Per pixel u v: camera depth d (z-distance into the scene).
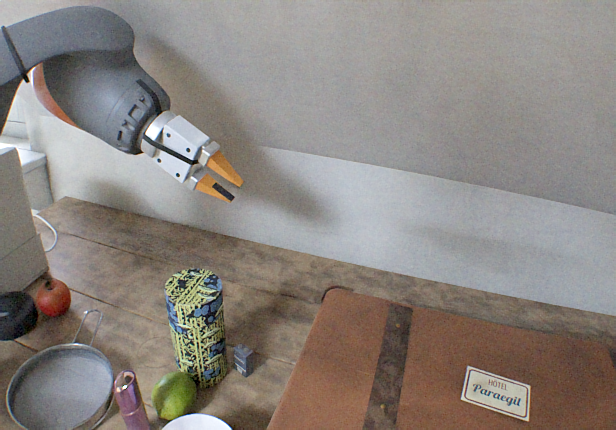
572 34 0.373
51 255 0.799
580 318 0.731
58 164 1.001
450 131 0.603
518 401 0.387
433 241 0.797
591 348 0.454
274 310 0.723
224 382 0.577
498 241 0.757
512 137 0.568
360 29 0.468
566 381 0.409
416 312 0.510
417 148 0.673
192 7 0.497
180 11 0.508
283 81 0.603
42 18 0.408
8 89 0.386
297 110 0.666
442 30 0.432
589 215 0.681
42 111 0.922
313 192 0.826
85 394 0.523
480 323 0.495
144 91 0.485
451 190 0.743
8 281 0.649
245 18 0.497
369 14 0.442
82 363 0.570
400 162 0.730
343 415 0.373
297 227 0.871
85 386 0.536
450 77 0.498
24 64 0.388
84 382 0.541
